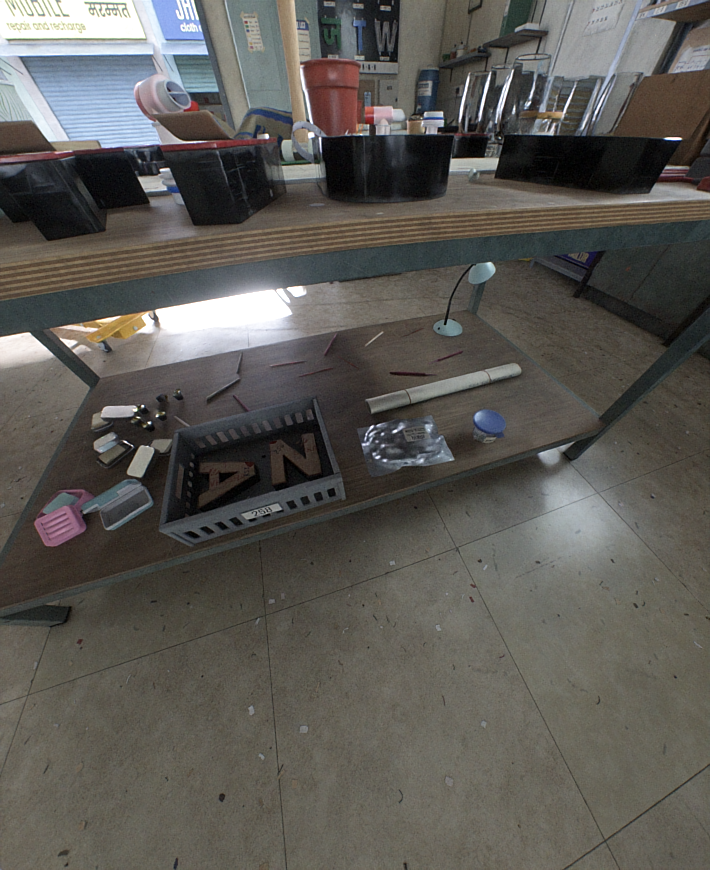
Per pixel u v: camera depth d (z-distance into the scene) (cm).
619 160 23.9
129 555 59.5
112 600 71.8
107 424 83.8
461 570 76.0
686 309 138.5
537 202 21.7
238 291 23.3
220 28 256.2
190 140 16.2
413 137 18.6
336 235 18.1
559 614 68.4
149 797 49.6
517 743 53.8
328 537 82.9
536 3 201.0
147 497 68.0
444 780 50.8
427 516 86.7
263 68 257.6
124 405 92.4
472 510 87.7
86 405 92.9
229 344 155.8
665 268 142.0
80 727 55.7
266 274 22.9
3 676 61.1
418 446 74.3
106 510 65.3
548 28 203.4
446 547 80.3
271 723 56.4
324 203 21.8
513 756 52.6
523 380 97.5
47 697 58.8
